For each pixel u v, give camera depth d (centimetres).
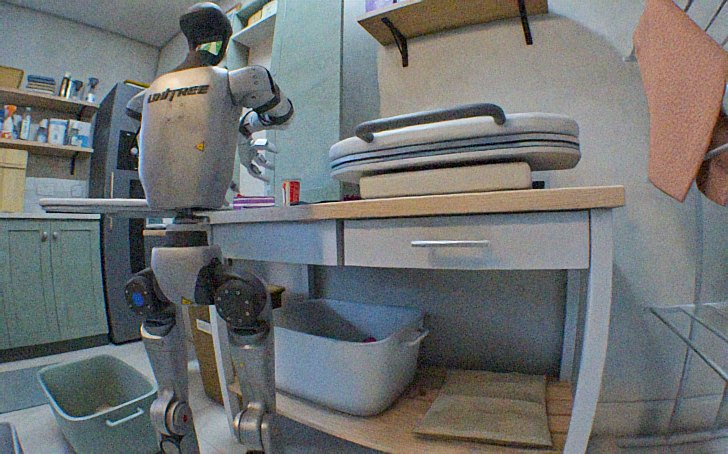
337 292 135.9
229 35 62.6
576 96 92.2
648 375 77.4
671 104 45.8
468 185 65.7
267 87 59.5
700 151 41.0
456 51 112.2
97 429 56.7
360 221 68.5
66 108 162.1
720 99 35.4
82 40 170.3
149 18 193.9
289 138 121.0
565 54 93.1
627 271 84.3
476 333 108.0
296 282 146.9
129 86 173.7
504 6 94.7
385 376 79.6
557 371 93.5
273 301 127.1
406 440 67.4
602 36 85.9
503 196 52.2
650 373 77.1
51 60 149.1
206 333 116.0
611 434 79.8
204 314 115.6
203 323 115.1
